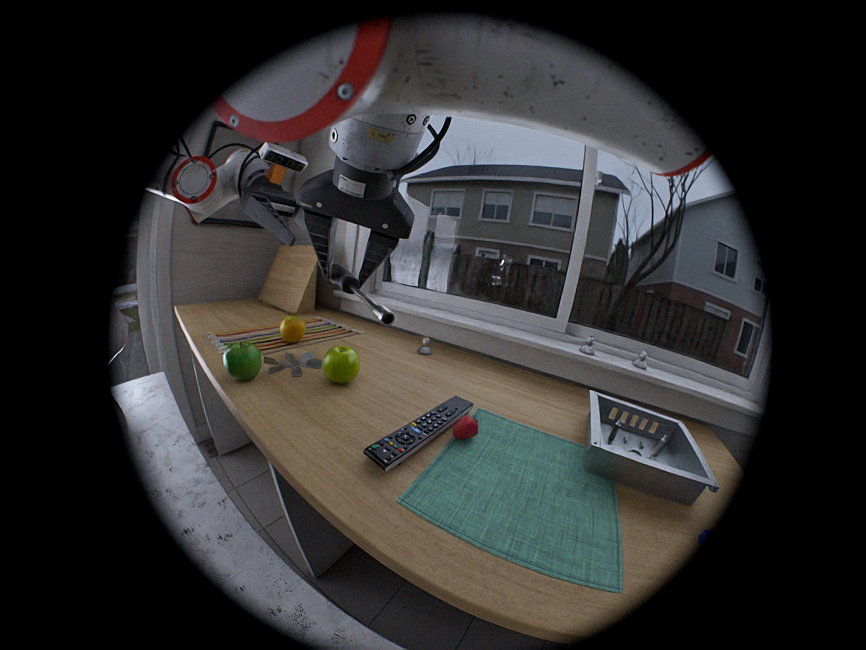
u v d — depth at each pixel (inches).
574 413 20.37
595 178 25.71
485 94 2.15
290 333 24.06
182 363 35.96
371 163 6.29
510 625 5.17
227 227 37.91
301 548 21.35
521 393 23.11
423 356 28.93
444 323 32.55
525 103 2.15
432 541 8.13
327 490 9.53
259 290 49.24
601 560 7.04
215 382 15.22
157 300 28.79
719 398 17.15
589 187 25.31
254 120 2.05
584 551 7.64
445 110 2.67
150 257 26.32
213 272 38.31
